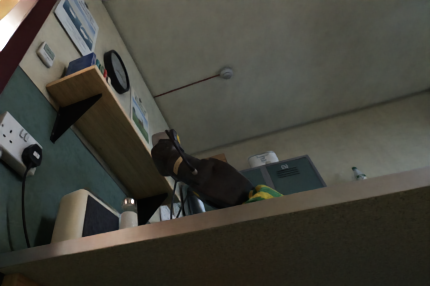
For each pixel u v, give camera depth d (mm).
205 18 1978
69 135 943
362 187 361
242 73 2262
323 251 446
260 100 2433
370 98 2394
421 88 2317
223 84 2335
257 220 390
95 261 490
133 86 1940
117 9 1952
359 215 375
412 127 2175
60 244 498
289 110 2498
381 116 2340
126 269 510
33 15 954
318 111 2499
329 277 513
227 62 2200
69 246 487
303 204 376
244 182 521
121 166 1146
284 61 2183
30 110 791
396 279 516
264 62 2193
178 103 2474
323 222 389
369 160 2139
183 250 455
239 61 2192
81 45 1283
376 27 1992
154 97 2427
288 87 2339
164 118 2591
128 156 1105
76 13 1361
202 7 1929
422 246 431
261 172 2012
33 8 970
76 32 1280
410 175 348
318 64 2193
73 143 950
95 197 681
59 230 603
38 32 976
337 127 2436
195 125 2639
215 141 2772
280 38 2061
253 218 391
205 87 2358
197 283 547
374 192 352
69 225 597
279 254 457
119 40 1999
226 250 451
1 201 595
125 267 504
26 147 668
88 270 517
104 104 939
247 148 2674
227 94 2400
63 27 1184
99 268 510
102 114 968
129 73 1955
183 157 576
